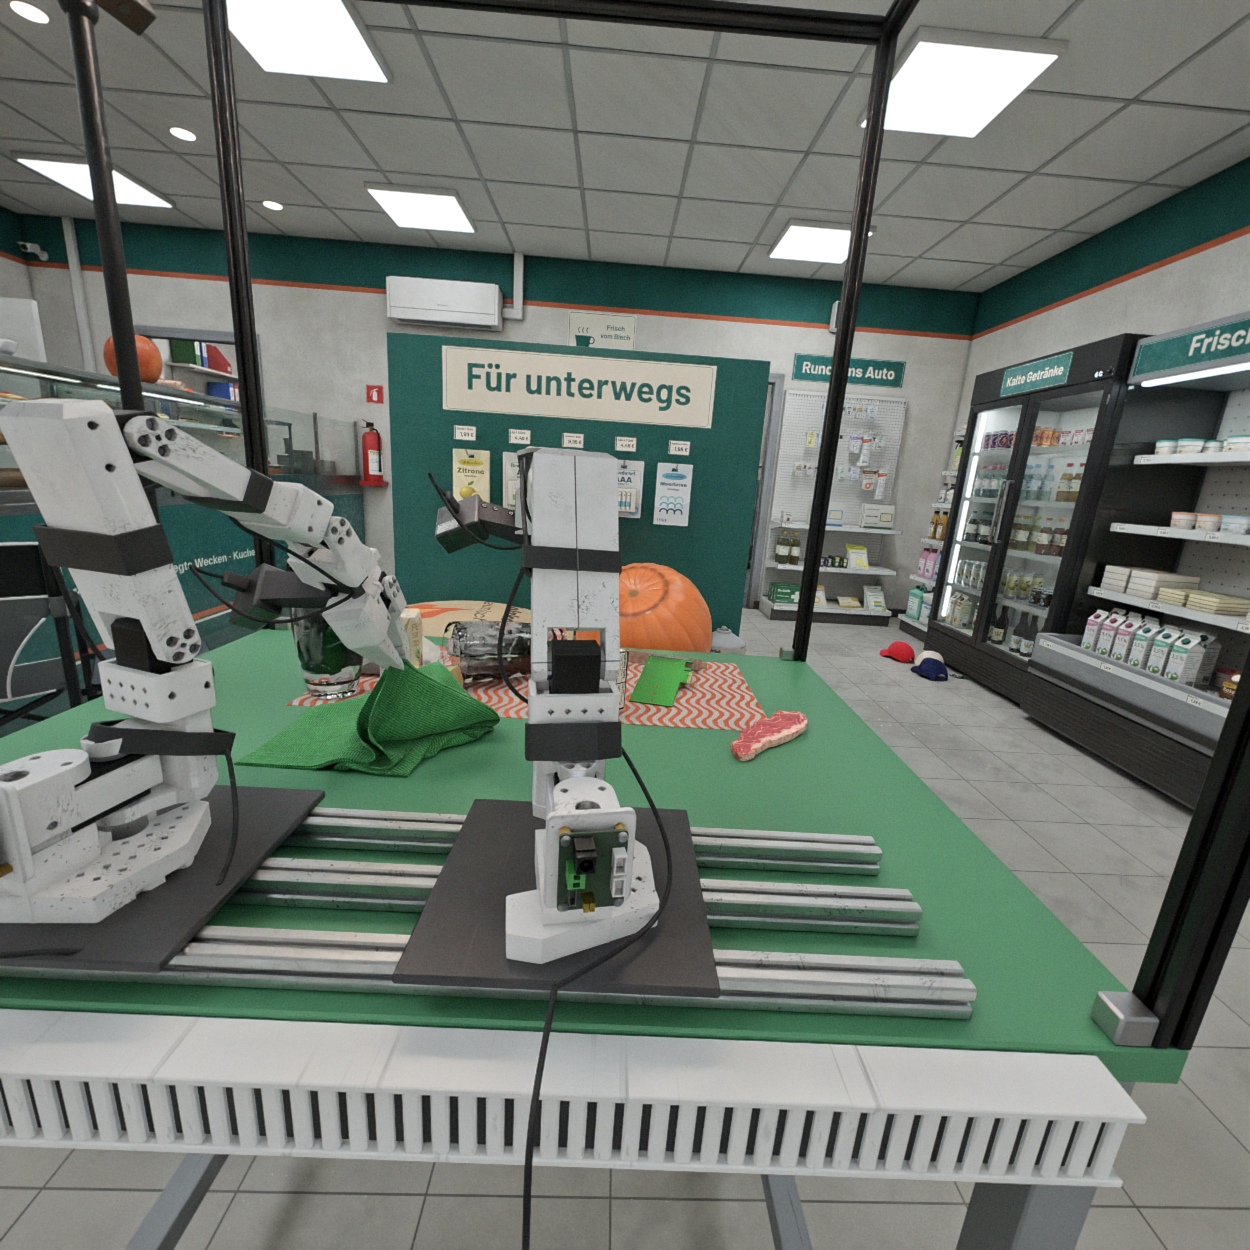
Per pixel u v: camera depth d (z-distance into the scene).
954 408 5.239
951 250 4.198
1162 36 2.195
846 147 3.034
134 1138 0.263
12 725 2.258
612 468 0.361
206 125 3.233
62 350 4.939
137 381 0.590
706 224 4.045
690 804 0.491
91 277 4.809
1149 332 3.378
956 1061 0.285
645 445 1.318
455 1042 0.278
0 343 2.299
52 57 2.745
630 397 1.291
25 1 2.401
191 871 0.337
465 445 1.308
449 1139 0.267
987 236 3.939
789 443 5.221
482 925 0.311
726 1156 0.273
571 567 0.345
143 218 4.613
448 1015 0.288
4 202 4.482
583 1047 0.279
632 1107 0.261
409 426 1.295
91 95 0.525
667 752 0.583
